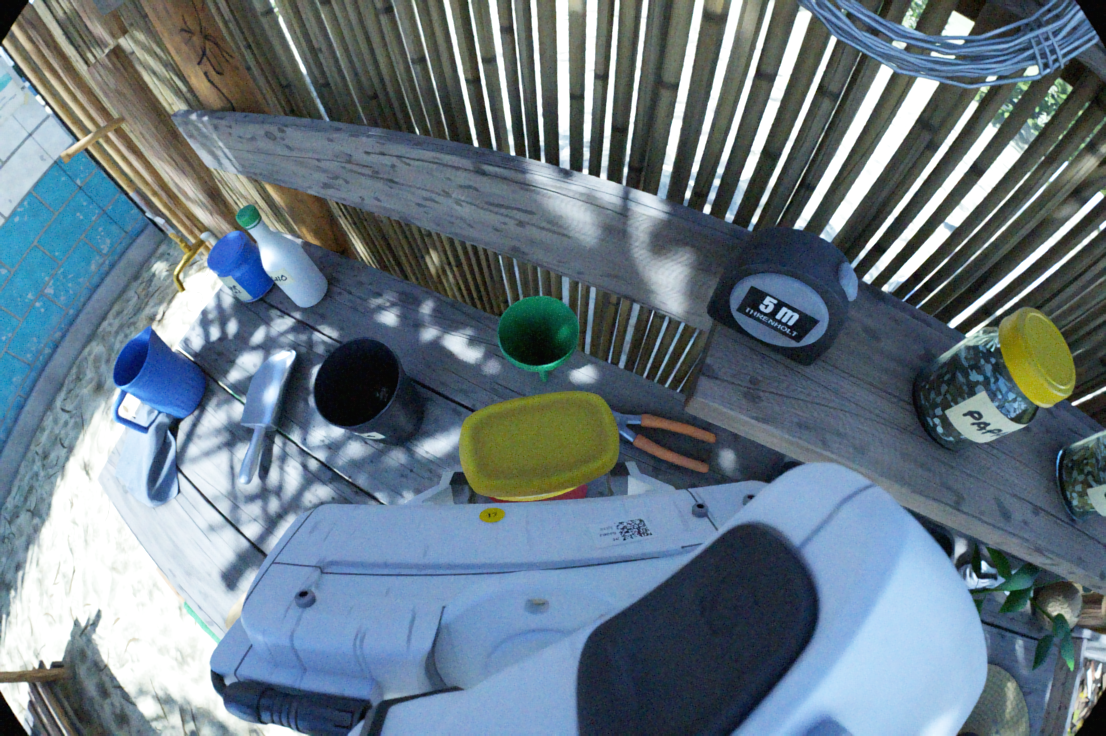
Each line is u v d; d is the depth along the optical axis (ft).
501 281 2.590
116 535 3.943
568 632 0.312
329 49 1.419
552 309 1.553
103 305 5.569
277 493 1.642
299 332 2.006
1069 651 0.482
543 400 0.579
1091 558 0.470
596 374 1.843
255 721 0.235
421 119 1.634
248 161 1.584
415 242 2.669
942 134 0.743
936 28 0.539
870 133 0.845
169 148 2.013
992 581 1.195
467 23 1.137
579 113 1.310
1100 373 0.827
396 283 2.110
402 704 0.175
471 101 1.428
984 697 1.028
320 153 1.302
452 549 0.414
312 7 1.227
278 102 1.857
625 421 1.697
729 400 0.701
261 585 0.336
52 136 3.562
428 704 0.169
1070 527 0.514
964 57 0.556
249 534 1.558
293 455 1.719
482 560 0.397
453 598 0.352
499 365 1.880
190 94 2.104
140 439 1.755
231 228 2.804
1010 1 0.236
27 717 2.168
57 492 4.160
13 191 3.275
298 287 1.907
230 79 1.360
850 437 0.658
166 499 1.611
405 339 1.959
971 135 0.691
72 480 4.271
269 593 0.325
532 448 0.557
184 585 1.435
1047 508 0.544
